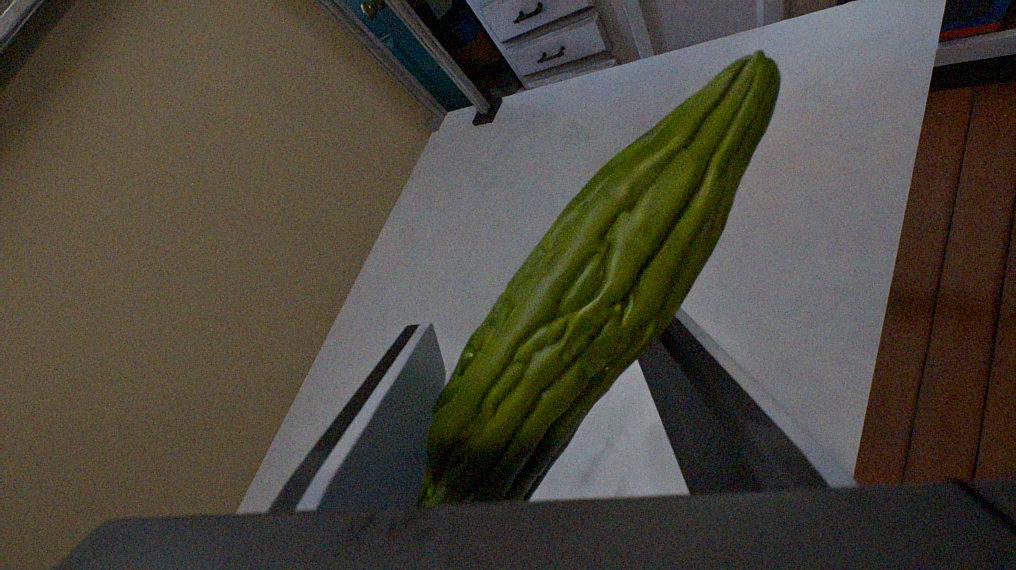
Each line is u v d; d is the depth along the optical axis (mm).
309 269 731
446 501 78
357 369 655
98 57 483
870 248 283
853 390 257
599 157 504
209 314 622
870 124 318
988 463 626
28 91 448
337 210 751
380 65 757
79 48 471
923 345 729
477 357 81
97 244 512
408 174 859
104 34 484
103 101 493
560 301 67
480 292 539
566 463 358
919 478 665
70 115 475
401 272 701
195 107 563
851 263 287
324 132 706
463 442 80
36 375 492
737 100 55
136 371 566
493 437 74
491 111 722
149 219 547
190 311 602
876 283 273
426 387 87
